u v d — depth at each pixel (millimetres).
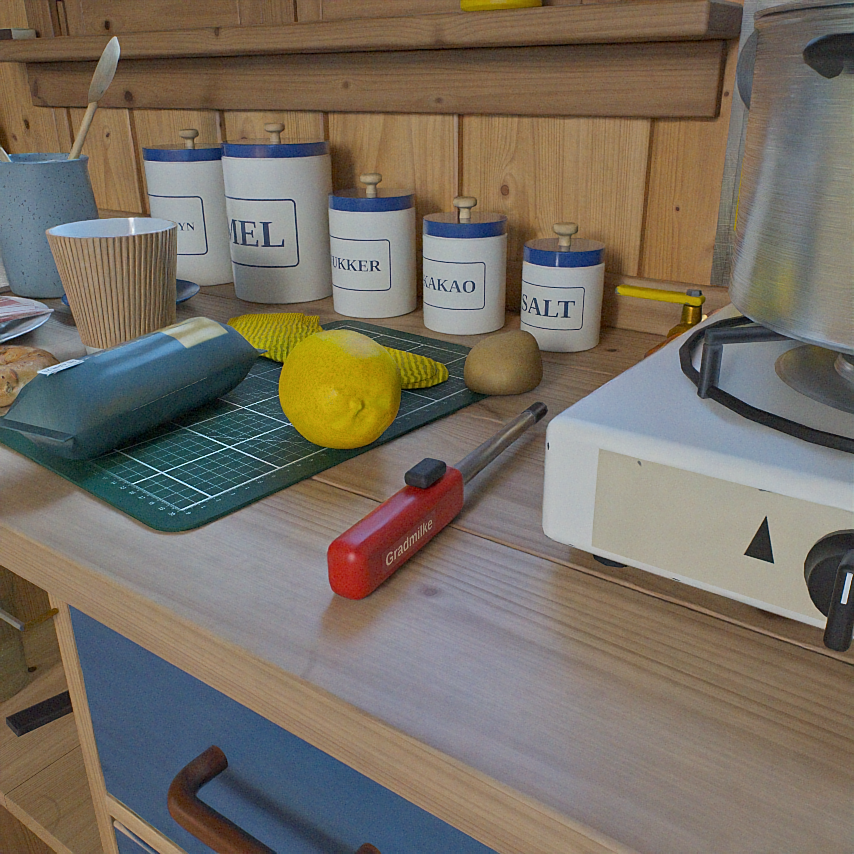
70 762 841
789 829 266
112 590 403
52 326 824
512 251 859
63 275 679
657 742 301
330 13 899
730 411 388
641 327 784
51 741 868
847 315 346
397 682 333
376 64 867
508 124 817
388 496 481
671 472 353
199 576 405
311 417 496
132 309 684
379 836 392
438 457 531
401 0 844
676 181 740
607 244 796
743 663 342
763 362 455
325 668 341
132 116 1151
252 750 436
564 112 764
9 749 858
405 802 371
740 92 624
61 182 888
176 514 457
